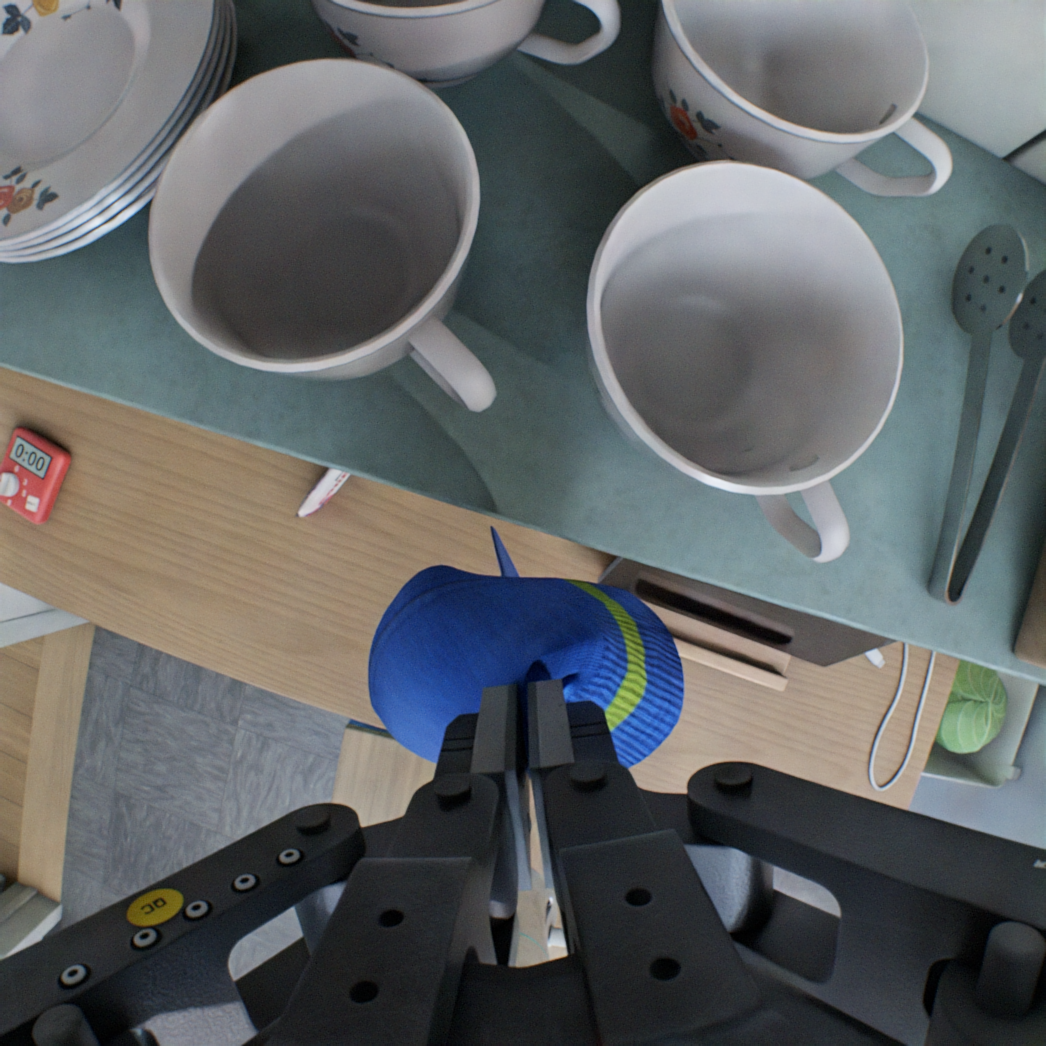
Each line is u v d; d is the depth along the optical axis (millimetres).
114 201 175
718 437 200
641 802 75
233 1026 59
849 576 215
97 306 201
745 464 185
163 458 563
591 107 208
